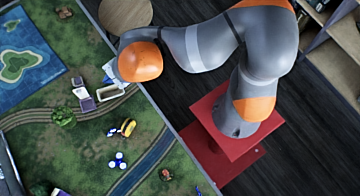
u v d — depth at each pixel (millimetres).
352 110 2426
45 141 1458
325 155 2349
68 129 1477
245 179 2288
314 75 2556
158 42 2374
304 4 2182
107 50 1611
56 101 1521
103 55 1602
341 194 2260
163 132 1476
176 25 2694
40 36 1628
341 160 2338
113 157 1437
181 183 1403
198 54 890
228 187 2269
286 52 811
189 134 2377
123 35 997
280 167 2318
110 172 1416
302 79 2544
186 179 1409
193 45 889
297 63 2589
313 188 2272
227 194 2254
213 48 884
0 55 1593
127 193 1388
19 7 1683
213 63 905
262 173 2303
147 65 943
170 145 1457
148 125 1487
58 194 1338
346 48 2076
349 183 2285
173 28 951
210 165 2305
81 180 1404
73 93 1535
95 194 1385
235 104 1233
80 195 1383
